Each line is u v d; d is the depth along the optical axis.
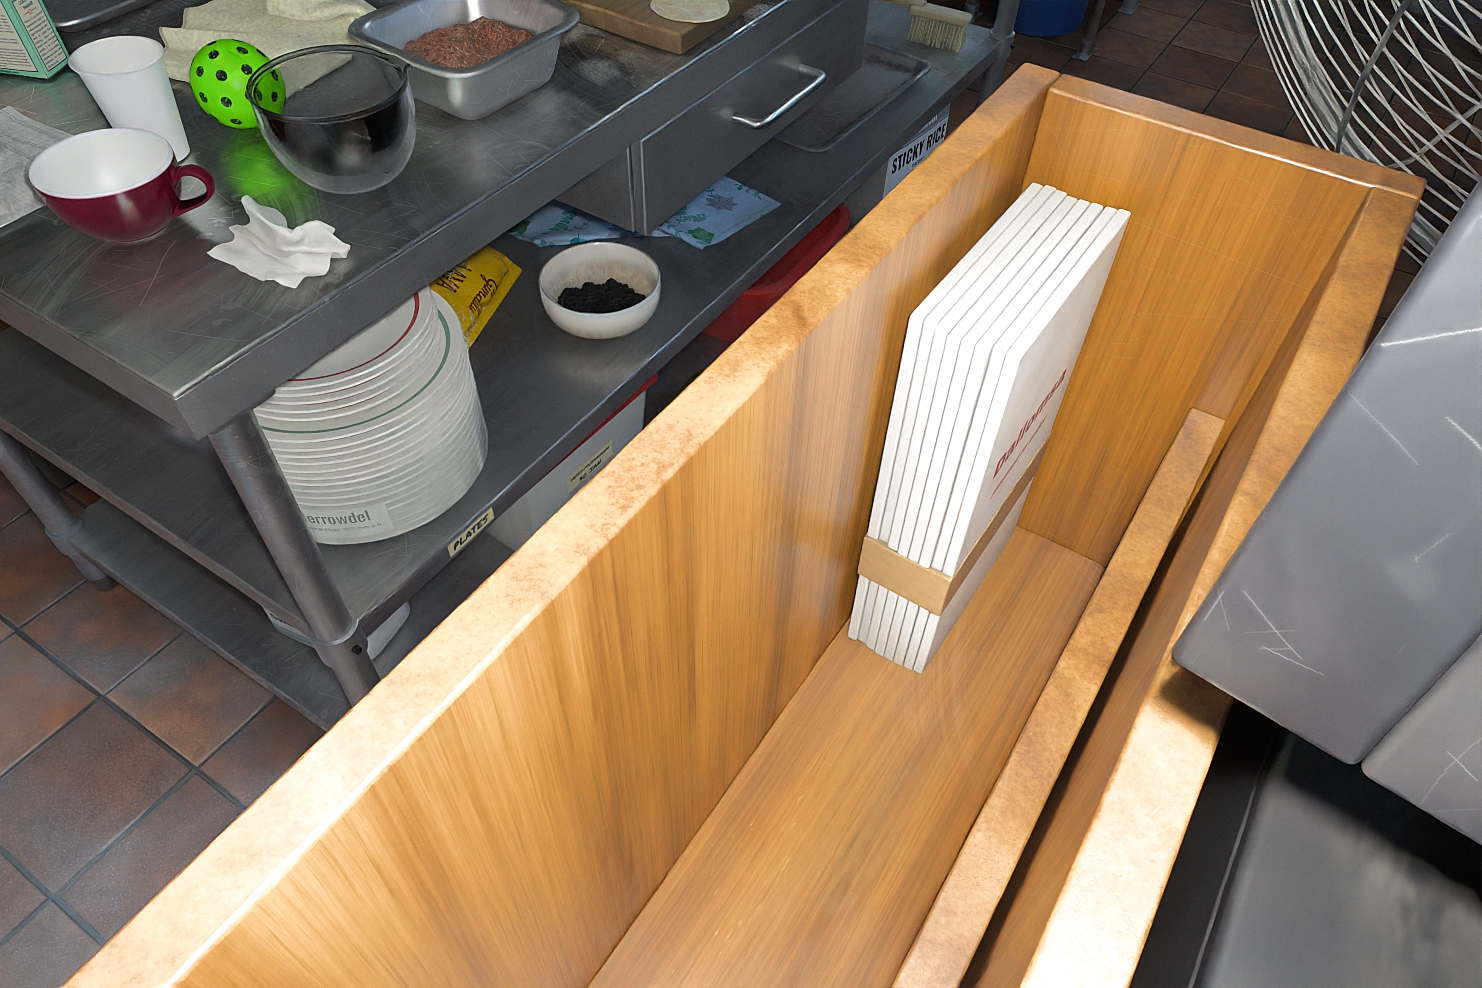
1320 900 0.207
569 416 1.225
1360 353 0.322
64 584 1.583
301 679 1.323
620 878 0.406
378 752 0.220
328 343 0.782
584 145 0.944
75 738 1.411
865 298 0.353
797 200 1.557
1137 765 0.224
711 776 0.459
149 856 1.305
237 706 1.451
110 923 1.250
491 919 0.308
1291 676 0.162
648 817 0.402
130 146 0.812
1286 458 0.289
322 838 0.209
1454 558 0.139
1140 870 0.208
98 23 1.036
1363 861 0.213
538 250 1.449
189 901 0.198
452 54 0.937
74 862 1.298
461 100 0.907
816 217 1.556
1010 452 0.452
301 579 0.917
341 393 0.939
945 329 0.381
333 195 0.851
